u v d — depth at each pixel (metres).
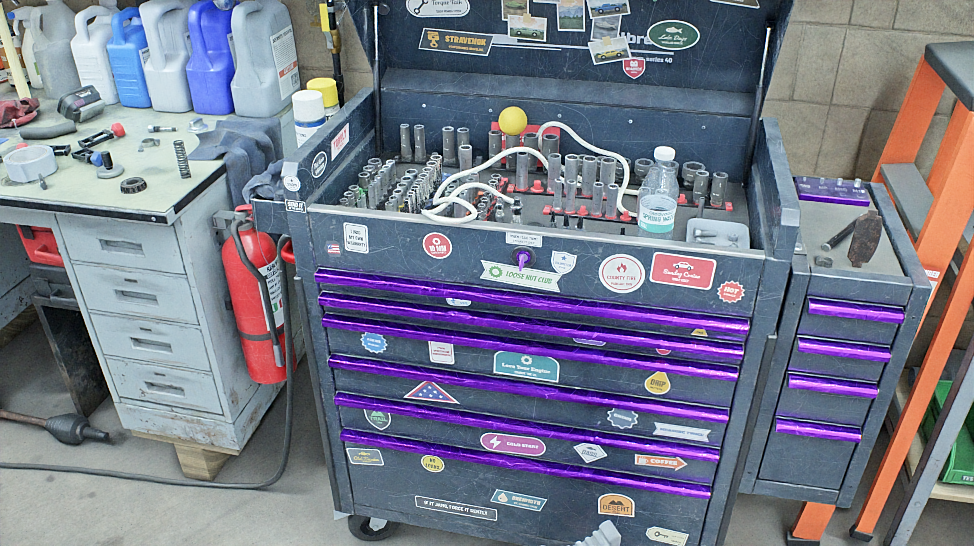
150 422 2.083
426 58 1.746
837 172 2.035
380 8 1.655
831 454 1.503
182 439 2.112
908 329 1.315
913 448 1.976
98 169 1.765
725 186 1.536
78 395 2.378
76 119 2.030
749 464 1.559
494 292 1.433
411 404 1.648
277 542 2.033
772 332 1.356
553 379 1.528
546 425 1.592
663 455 1.574
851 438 1.441
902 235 1.411
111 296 1.854
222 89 2.040
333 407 1.709
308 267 1.509
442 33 1.681
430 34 1.690
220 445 2.066
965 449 1.961
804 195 1.549
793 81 1.937
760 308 1.335
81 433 2.299
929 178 1.836
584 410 1.555
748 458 1.551
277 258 1.841
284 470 2.104
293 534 2.055
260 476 2.230
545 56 1.675
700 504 1.626
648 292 1.371
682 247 1.308
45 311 2.200
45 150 1.788
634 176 1.695
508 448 1.660
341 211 1.424
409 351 1.573
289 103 2.141
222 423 2.014
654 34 1.574
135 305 1.851
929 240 1.531
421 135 1.717
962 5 1.749
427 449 1.688
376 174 1.682
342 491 1.863
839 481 1.535
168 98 2.077
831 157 2.017
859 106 1.931
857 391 1.382
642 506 1.667
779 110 1.982
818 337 1.370
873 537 2.025
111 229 1.736
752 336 1.370
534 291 1.434
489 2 1.596
